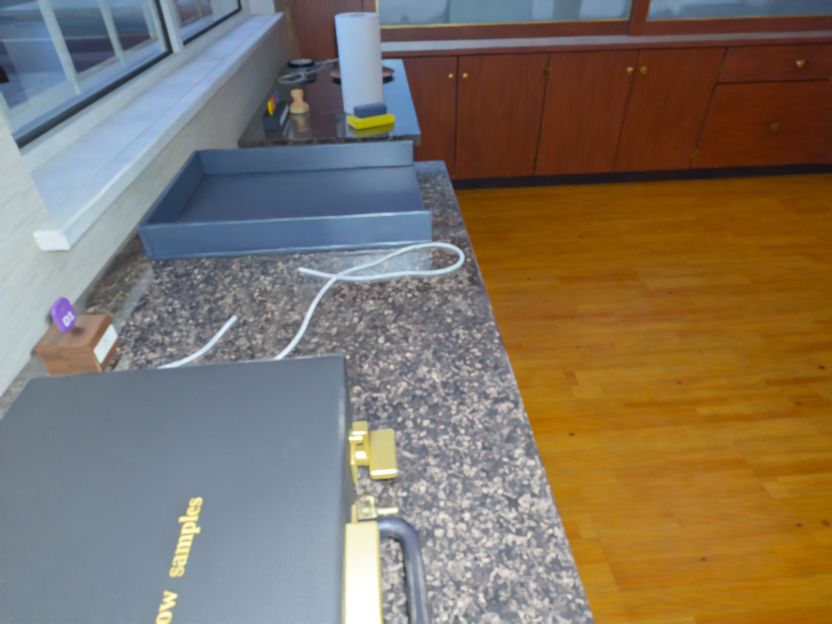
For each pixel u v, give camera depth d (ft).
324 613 0.710
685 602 3.702
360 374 1.430
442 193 2.397
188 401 1.037
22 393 1.064
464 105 8.467
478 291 1.746
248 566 0.765
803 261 7.374
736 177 9.829
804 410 5.132
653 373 5.593
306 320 1.615
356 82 4.428
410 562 0.924
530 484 1.138
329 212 2.205
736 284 6.937
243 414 1.007
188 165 2.357
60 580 0.753
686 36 8.079
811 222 8.321
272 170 2.580
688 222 8.399
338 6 7.511
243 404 1.028
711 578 3.834
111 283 1.828
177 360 1.491
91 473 0.902
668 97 8.615
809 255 7.503
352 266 1.891
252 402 1.032
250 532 0.808
